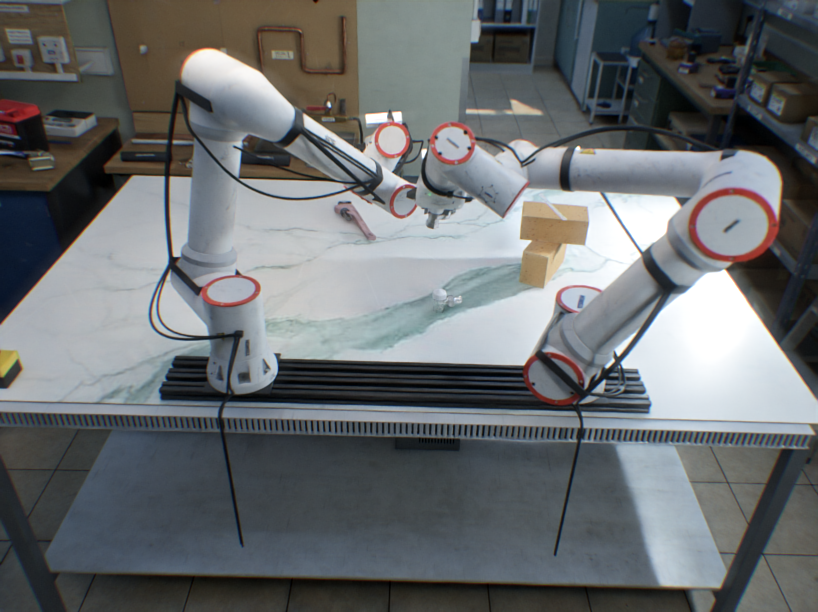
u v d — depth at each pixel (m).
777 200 1.014
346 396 1.477
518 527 2.033
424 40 2.840
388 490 2.136
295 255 2.022
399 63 2.891
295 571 1.893
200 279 1.449
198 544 1.958
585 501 2.120
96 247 2.031
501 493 2.137
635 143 4.446
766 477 2.533
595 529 2.035
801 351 2.925
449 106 2.990
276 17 2.761
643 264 1.132
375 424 1.464
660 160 1.181
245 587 2.108
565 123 5.709
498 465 2.233
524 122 5.706
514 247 2.096
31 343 1.644
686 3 4.840
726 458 2.607
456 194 1.377
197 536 1.980
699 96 3.433
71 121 2.826
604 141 5.381
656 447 2.319
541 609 2.073
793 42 3.746
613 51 5.719
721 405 1.523
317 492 2.123
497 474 2.201
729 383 1.586
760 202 0.974
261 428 1.474
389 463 2.228
